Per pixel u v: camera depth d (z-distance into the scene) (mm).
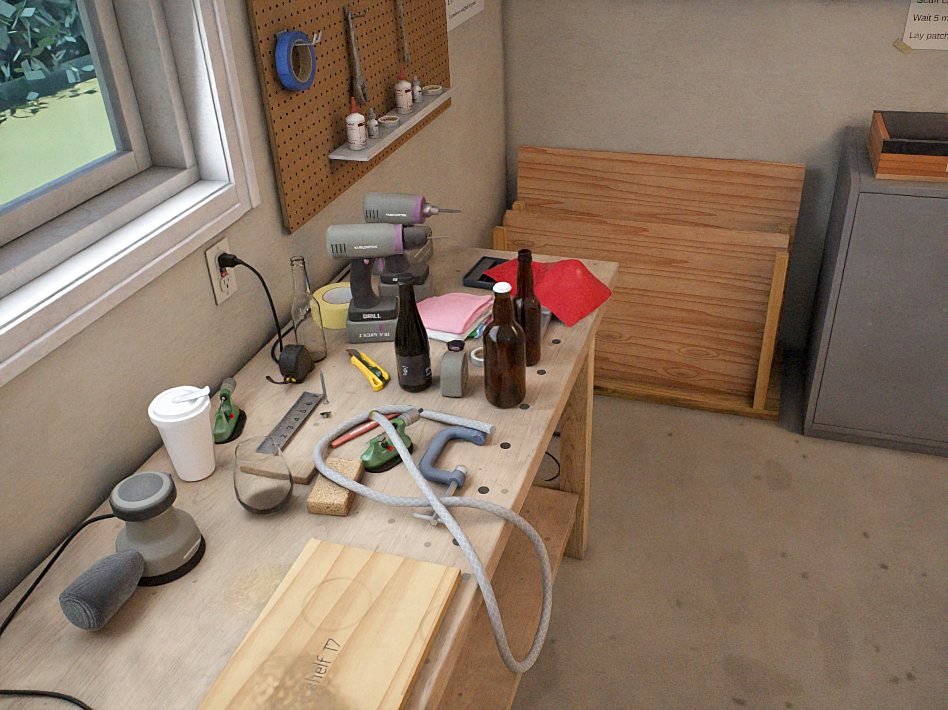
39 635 1157
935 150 2371
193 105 1567
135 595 1211
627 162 3045
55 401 1288
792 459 2805
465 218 2972
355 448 1480
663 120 3076
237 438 1519
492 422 1528
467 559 1244
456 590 1194
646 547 2494
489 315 1844
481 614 1993
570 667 2151
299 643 1104
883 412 2763
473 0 2754
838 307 2631
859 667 2115
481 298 1857
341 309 1815
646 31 2940
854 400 2773
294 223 1835
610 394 3148
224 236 1641
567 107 3163
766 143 3003
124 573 1159
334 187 1985
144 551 1211
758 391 2947
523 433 1496
